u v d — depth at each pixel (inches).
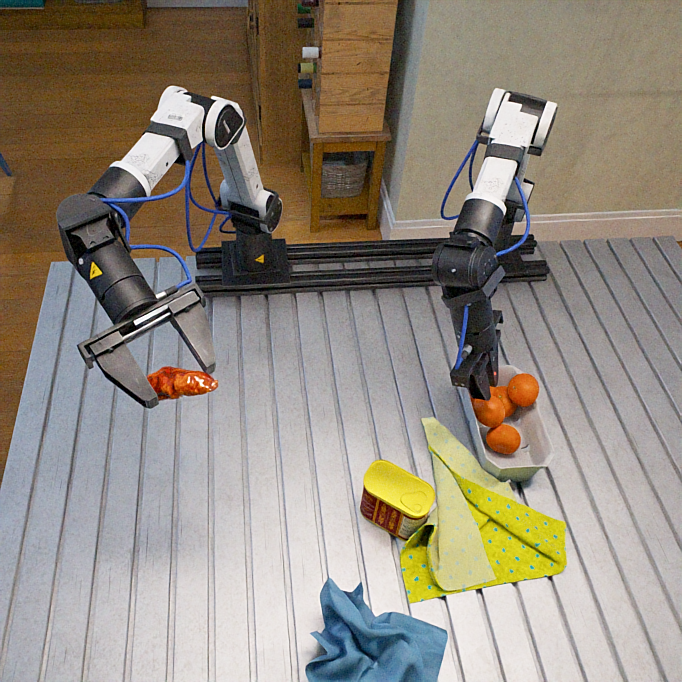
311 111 95.92
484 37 79.04
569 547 38.47
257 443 42.14
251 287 49.96
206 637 34.44
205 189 110.37
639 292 52.61
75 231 29.41
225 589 36.09
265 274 50.06
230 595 35.89
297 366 46.31
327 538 38.22
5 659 33.39
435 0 75.22
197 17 151.49
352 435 42.82
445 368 46.74
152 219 104.83
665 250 56.03
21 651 33.64
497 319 39.22
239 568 36.87
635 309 51.32
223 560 37.13
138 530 38.57
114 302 28.96
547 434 40.46
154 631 34.53
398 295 51.25
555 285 53.20
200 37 145.24
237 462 41.19
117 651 33.83
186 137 33.99
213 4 155.00
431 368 46.69
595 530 39.22
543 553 38.07
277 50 101.32
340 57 84.09
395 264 53.65
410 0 82.95
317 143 92.80
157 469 40.65
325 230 104.82
